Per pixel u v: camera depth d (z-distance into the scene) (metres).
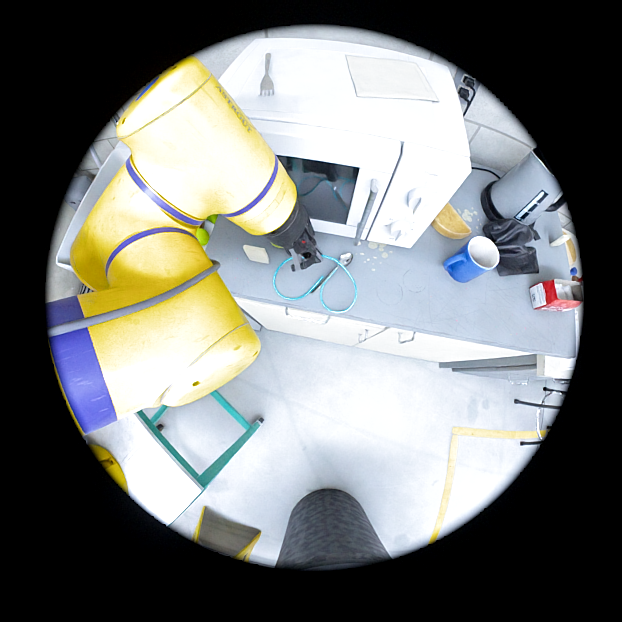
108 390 0.127
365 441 1.250
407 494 1.166
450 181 0.351
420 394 1.322
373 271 0.562
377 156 0.341
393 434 1.260
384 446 1.242
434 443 1.244
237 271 0.558
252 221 0.280
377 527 1.113
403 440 1.251
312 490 1.174
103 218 0.198
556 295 0.468
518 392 1.319
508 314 0.536
